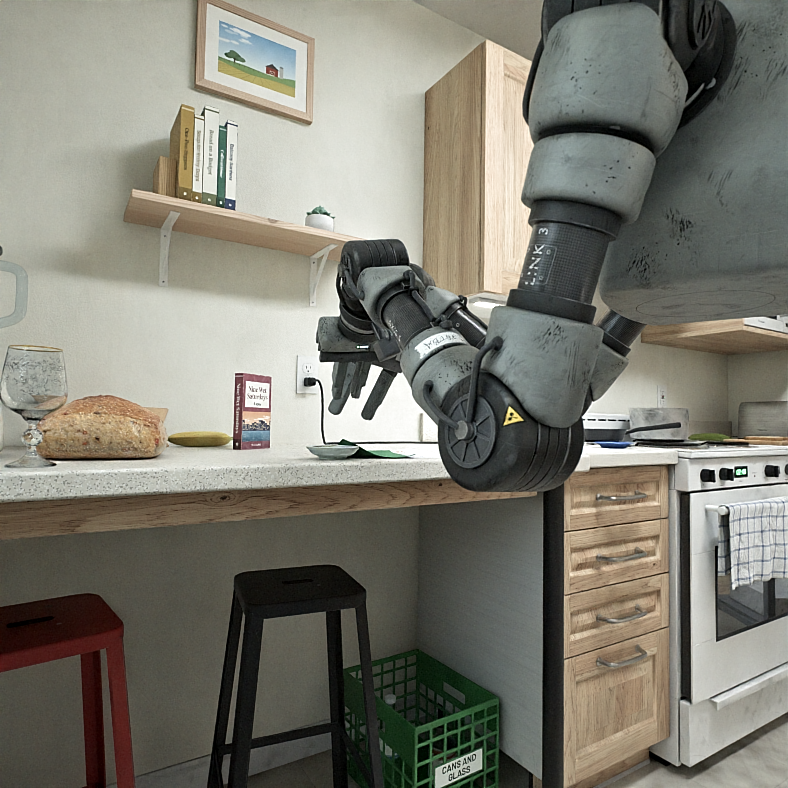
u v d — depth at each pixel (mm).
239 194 1548
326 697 1644
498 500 1511
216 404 1498
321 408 1518
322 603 1117
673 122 382
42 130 1301
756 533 1586
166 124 1450
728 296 527
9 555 1244
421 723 1682
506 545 1477
